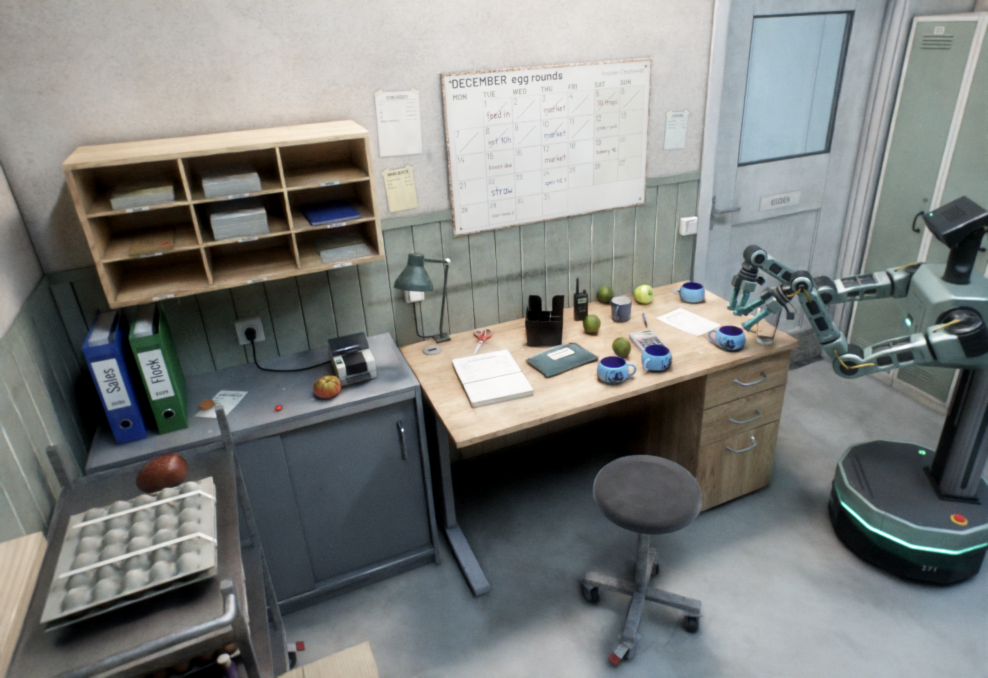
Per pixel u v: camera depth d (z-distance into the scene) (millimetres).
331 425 2074
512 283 2613
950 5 3036
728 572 2364
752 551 2449
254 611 1683
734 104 2828
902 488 2356
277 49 1953
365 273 2338
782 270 2290
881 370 2015
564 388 2184
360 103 2111
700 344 2428
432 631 2183
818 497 2700
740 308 2187
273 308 2246
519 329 2595
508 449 2931
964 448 2210
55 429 1736
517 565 2430
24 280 1756
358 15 2010
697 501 1931
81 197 1664
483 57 2221
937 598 2235
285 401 2041
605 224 2691
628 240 2772
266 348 2289
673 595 2156
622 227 2733
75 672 1042
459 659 2085
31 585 809
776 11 2737
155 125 1896
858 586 2288
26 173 1813
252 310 2218
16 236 1771
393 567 2357
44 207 1860
